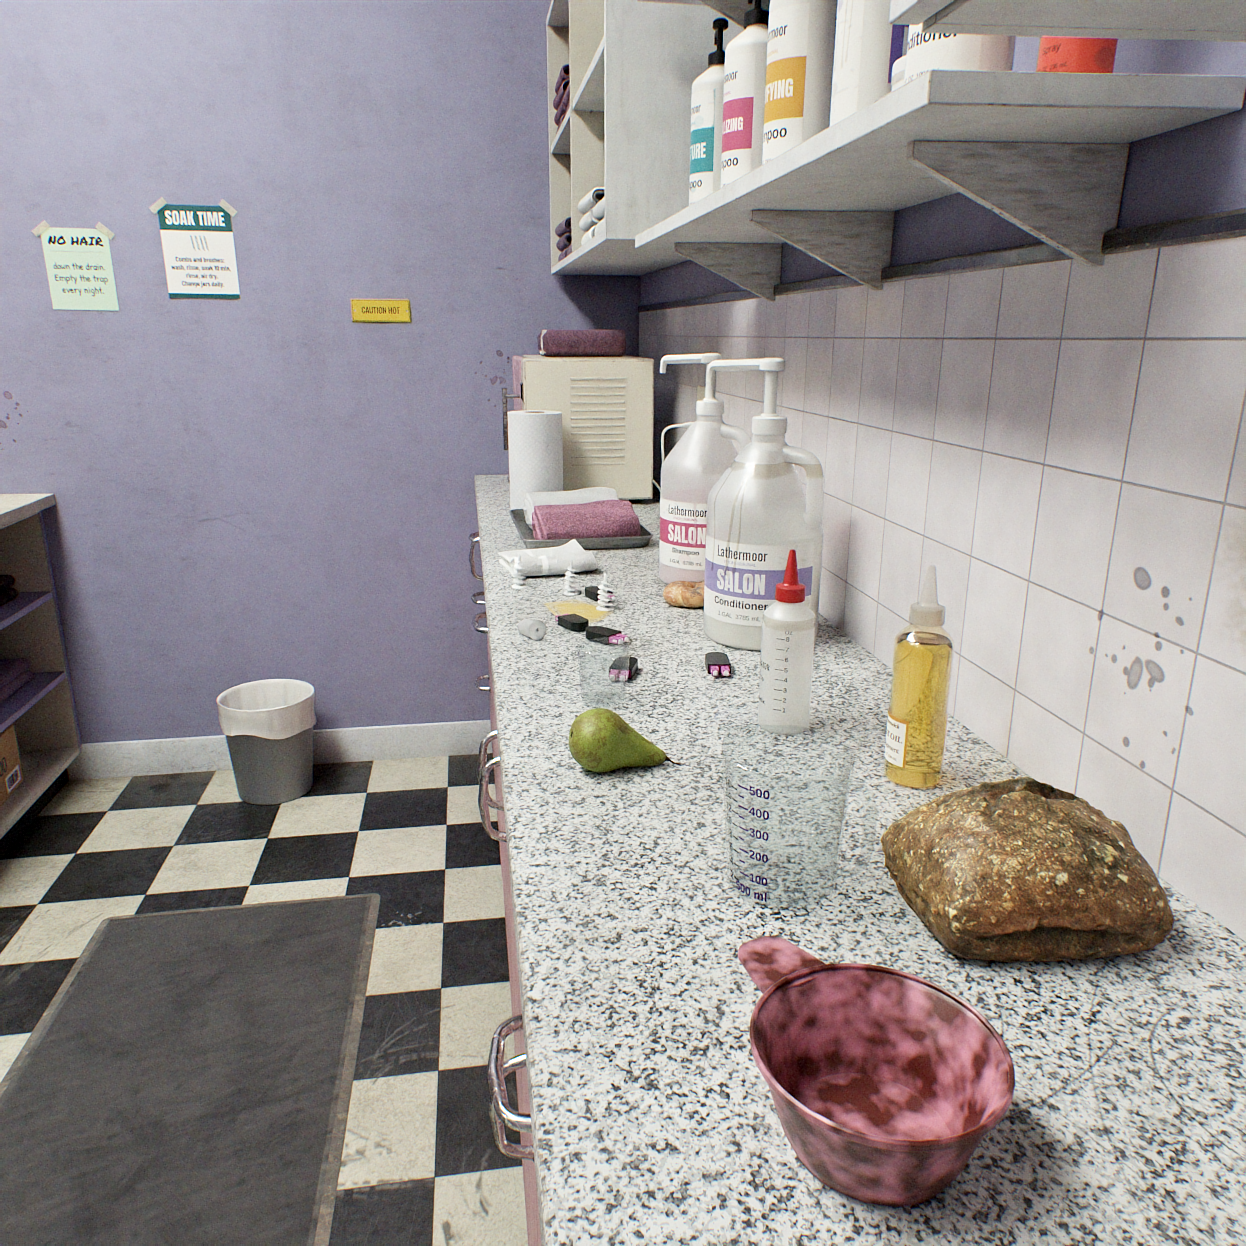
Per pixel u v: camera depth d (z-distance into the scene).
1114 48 0.697
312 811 2.775
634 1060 0.565
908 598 1.165
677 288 2.364
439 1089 1.762
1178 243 0.710
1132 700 0.780
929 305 1.085
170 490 2.796
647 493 2.382
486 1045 1.868
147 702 2.957
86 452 2.735
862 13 0.980
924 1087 0.535
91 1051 1.853
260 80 2.550
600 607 1.479
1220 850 0.697
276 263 2.673
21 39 2.453
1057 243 0.785
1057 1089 0.547
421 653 3.044
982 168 0.759
